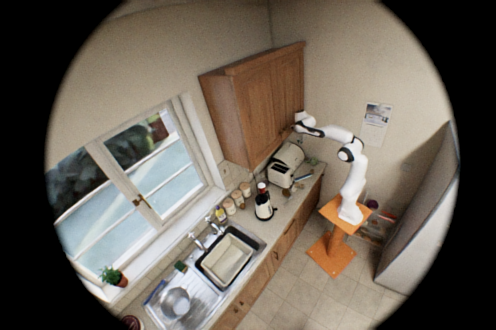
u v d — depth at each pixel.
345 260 2.030
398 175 1.614
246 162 1.413
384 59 1.177
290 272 2.058
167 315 1.080
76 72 0.661
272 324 1.671
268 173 1.928
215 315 1.114
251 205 1.800
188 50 1.057
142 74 0.903
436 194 1.000
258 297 1.778
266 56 1.122
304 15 1.327
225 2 1.126
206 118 1.329
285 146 2.168
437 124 1.165
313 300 1.783
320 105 1.729
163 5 0.843
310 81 1.648
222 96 1.129
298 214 1.921
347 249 2.125
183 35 1.000
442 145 1.133
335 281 1.887
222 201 1.759
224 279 1.447
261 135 1.388
